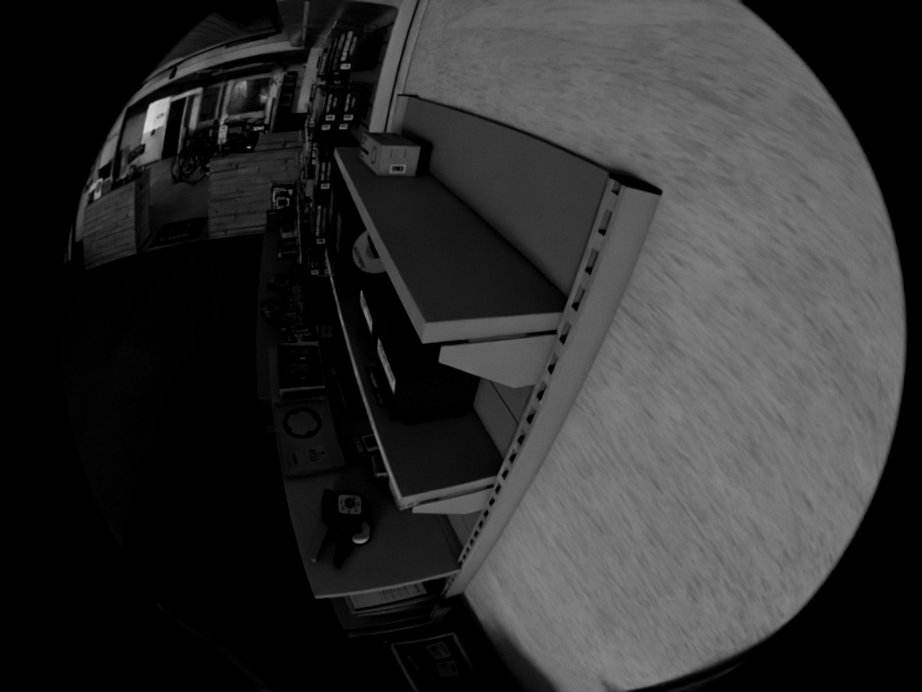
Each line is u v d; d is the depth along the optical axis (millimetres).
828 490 215
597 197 464
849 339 212
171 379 2143
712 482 371
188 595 1000
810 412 258
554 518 658
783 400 292
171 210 4391
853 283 201
